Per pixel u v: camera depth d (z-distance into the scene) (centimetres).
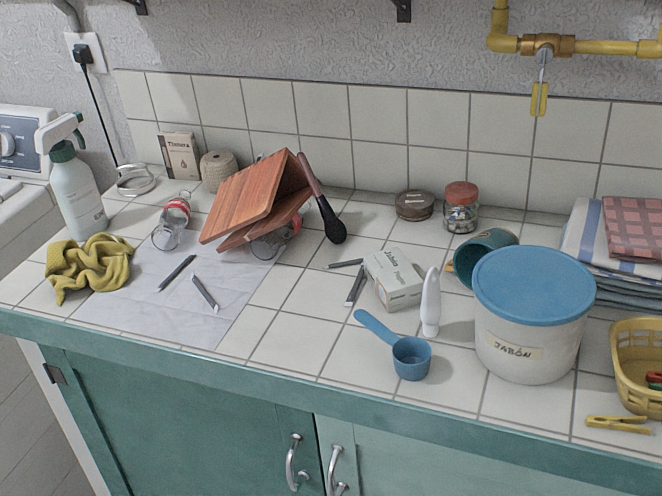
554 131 105.7
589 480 78.0
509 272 83.6
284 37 115.2
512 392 83.1
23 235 132.7
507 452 80.5
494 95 105.9
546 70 101.7
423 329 92.6
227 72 123.9
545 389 83.0
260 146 129.8
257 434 104.1
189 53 124.6
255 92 122.7
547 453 78.0
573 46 87.5
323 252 111.4
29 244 134.5
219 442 110.0
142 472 127.9
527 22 98.6
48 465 149.3
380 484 99.4
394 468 95.6
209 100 127.8
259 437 104.4
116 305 104.6
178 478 123.6
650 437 75.9
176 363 96.3
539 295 79.6
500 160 112.3
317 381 87.7
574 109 102.5
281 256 111.6
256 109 124.9
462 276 100.2
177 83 128.3
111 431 122.5
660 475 73.2
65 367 112.9
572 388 82.8
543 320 75.8
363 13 107.3
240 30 117.6
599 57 97.8
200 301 103.5
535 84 88.2
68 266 110.2
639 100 99.2
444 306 97.5
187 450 115.8
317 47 113.9
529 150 109.3
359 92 114.7
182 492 126.5
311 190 110.7
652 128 99.8
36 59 140.0
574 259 84.3
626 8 92.6
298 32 113.6
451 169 116.9
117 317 102.2
